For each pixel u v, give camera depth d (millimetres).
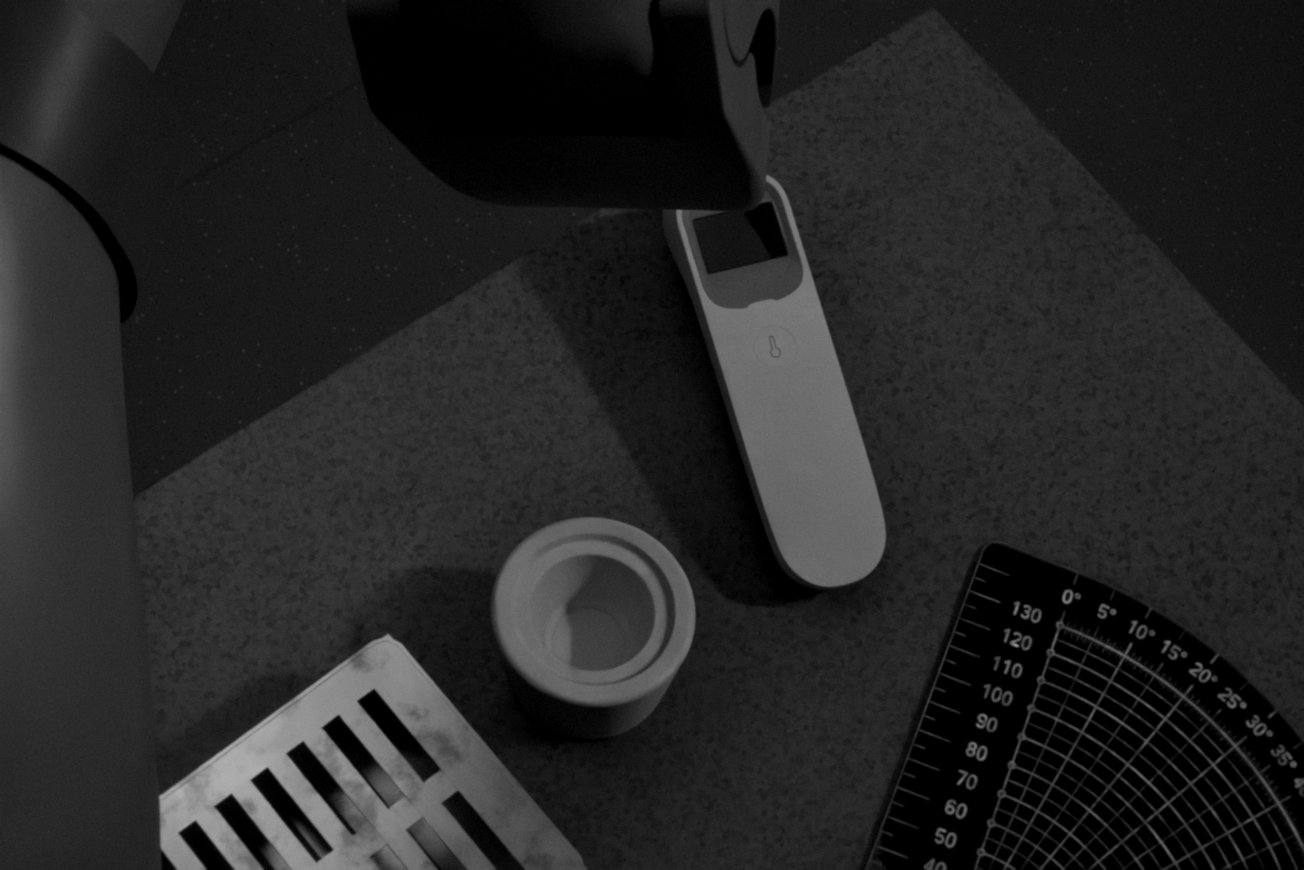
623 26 529
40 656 251
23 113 255
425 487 796
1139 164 1976
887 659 780
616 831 749
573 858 710
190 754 751
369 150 1934
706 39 532
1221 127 1998
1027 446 817
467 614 778
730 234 795
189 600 774
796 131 866
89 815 258
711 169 583
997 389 826
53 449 254
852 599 788
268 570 780
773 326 788
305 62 1967
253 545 783
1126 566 800
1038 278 846
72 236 261
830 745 766
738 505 801
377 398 809
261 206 1905
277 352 1850
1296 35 2046
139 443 1809
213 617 772
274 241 1892
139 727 268
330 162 1927
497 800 716
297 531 786
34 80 257
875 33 2015
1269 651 789
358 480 796
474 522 792
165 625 769
